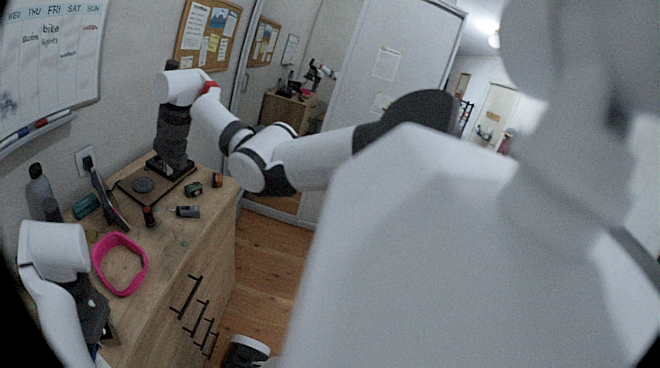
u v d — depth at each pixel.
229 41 1.137
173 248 0.424
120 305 0.198
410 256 0.056
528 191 0.058
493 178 0.100
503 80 2.974
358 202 0.098
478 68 3.783
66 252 0.078
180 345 0.349
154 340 0.229
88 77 0.317
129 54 0.474
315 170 0.310
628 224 0.663
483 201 0.071
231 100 1.475
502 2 1.489
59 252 0.068
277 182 0.329
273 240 1.564
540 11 0.057
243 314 0.921
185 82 0.373
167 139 0.397
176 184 0.623
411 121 0.239
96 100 0.372
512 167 0.139
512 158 2.437
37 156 0.149
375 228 0.076
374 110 1.510
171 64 0.372
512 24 0.080
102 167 0.445
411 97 0.280
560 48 0.056
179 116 0.390
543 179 0.054
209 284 0.629
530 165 0.055
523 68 0.081
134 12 0.420
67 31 0.184
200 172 0.753
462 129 3.675
